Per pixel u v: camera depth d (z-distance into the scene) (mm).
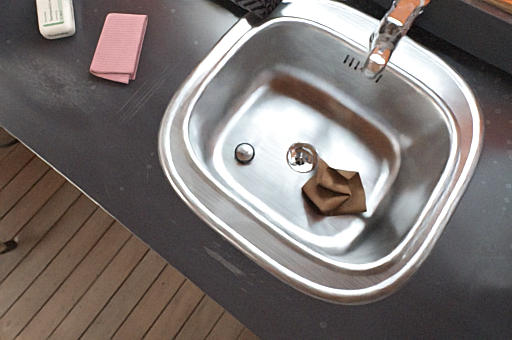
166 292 1268
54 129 470
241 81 599
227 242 422
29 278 1285
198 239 423
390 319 395
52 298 1263
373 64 355
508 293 404
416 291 404
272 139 622
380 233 505
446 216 428
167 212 434
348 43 510
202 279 409
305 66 618
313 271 410
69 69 499
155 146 462
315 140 622
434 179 457
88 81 493
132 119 474
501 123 471
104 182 446
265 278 409
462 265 413
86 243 1324
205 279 409
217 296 403
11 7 533
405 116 548
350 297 398
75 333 1227
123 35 505
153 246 421
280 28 533
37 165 1423
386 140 611
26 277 1286
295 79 650
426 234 423
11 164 1424
